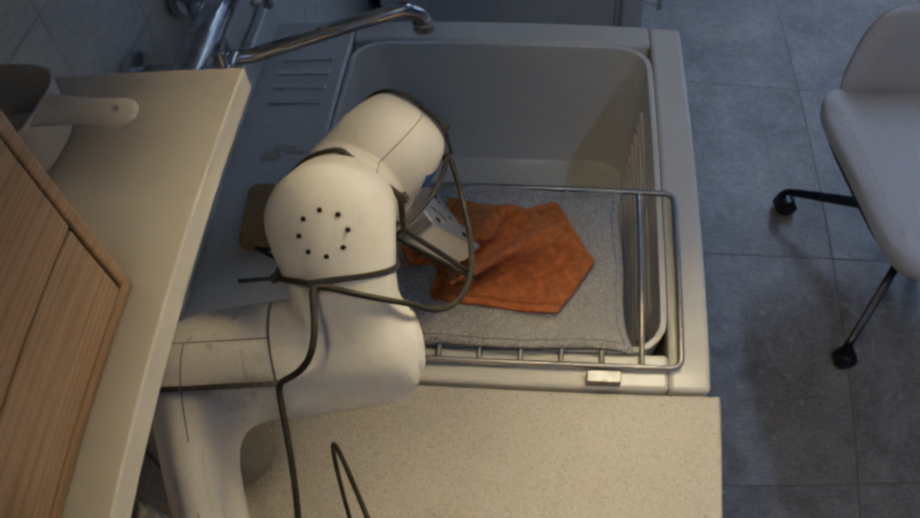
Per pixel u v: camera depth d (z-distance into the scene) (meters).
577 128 1.305
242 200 1.036
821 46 2.373
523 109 1.278
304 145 1.079
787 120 2.213
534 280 0.926
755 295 1.925
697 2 2.496
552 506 0.809
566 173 1.365
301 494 0.829
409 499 0.821
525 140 1.341
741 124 2.211
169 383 0.483
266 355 0.484
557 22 1.816
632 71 1.173
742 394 1.793
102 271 0.335
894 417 1.730
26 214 0.276
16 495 0.273
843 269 1.948
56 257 0.301
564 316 0.908
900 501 1.623
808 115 2.221
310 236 0.471
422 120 0.607
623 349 0.886
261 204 0.989
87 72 0.720
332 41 1.186
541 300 0.910
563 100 1.253
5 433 0.268
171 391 0.481
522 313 0.914
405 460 0.844
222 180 1.044
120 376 0.339
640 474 0.821
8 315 0.269
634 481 0.817
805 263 1.964
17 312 0.274
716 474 0.814
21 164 0.271
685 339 0.899
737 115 2.229
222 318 0.502
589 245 0.953
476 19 1.830
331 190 0.473
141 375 0.339
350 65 1.158
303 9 1.384
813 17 2.448
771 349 1.847
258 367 0.484
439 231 0.784
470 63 1.202
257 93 1.138
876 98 1.622
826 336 1.854
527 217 0.957
